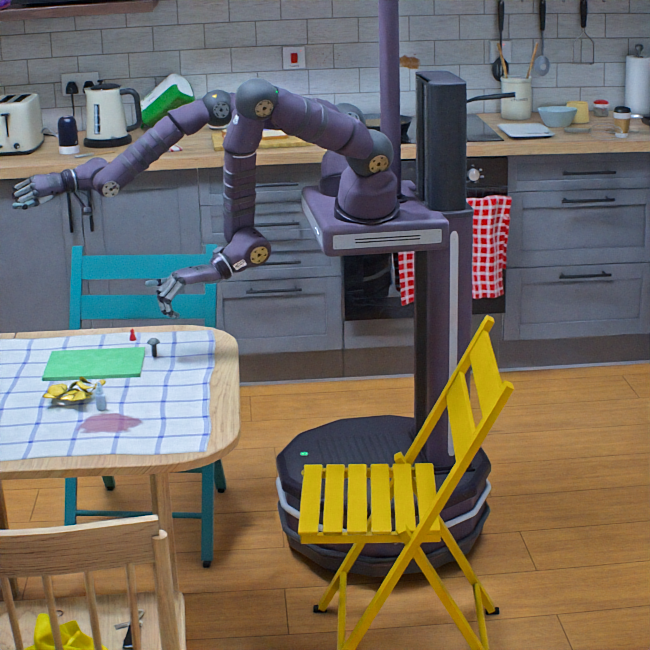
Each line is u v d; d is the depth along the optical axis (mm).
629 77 4699
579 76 4821
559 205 4405
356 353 4620
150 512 3440
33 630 2325
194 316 3505
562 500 3697
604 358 4695
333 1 4662
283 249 4396
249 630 3101
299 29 4691
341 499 2816
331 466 2977
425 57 4759
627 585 3225
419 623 3106
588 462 3930
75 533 1854
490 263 4315
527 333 4568
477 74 4795
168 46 4681
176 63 4705
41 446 2457
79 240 4335
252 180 2844
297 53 4714
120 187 3184
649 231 4460
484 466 3387
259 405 4456
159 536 1888
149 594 2446
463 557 3077
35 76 4684
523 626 3070
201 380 2767
